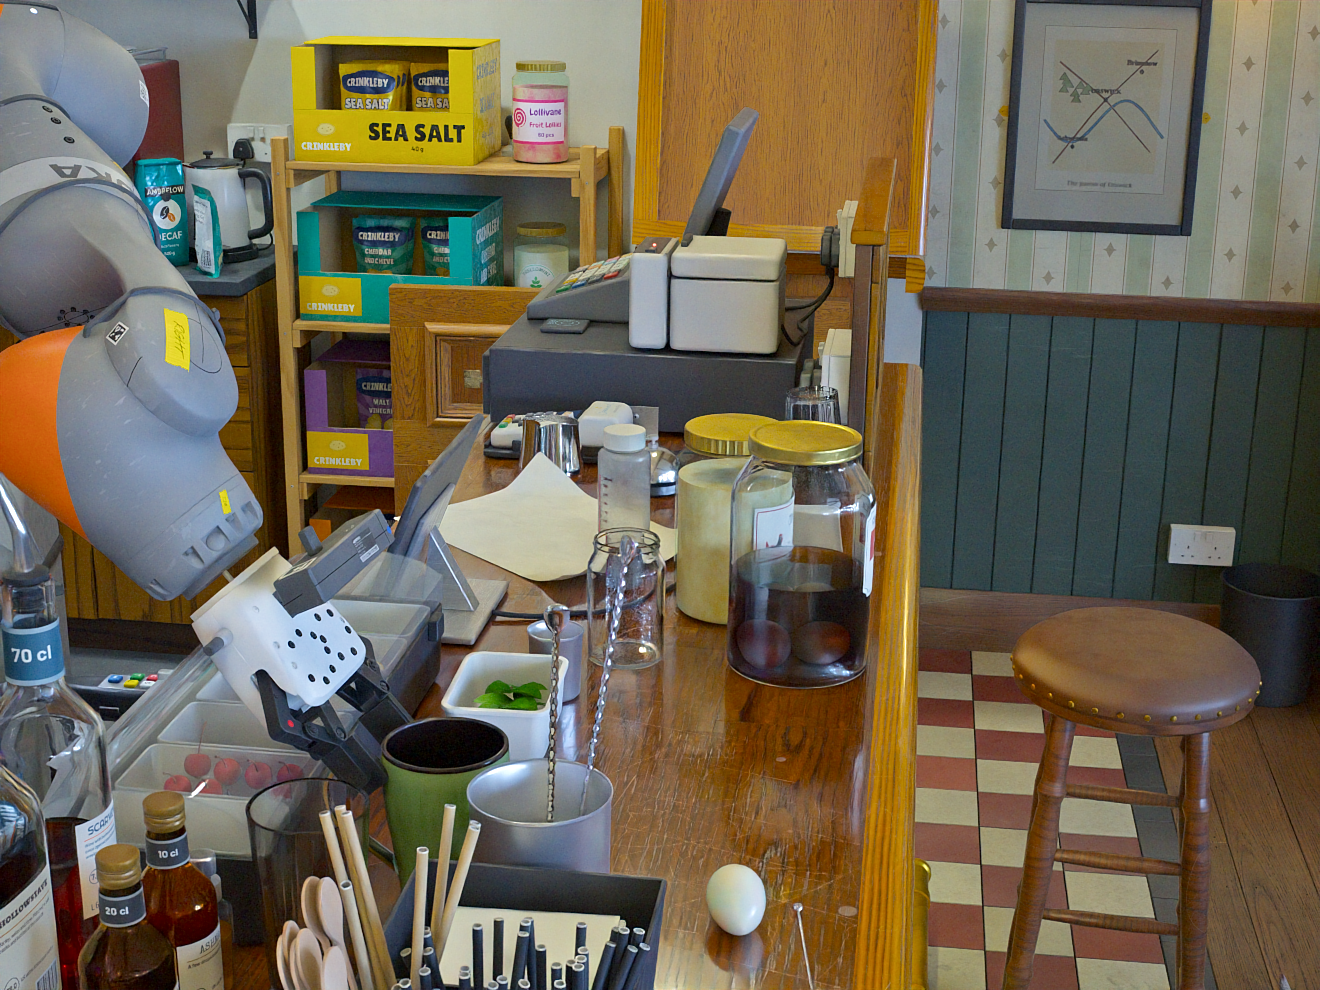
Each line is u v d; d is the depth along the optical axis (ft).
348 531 4.177
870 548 5.533
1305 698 13.924
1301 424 13.918
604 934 3.701
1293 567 14.076
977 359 14.110
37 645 3.653
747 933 4.180
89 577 14.088
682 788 4.915
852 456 5.433
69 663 11.027
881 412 8.583
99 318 4.046
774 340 7.990
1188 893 8.205
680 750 5.136
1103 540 14.391
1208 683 7.950
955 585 14.662
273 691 4.077
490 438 7.862
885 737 5.233
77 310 4.388
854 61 12.225
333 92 13.867
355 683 4.412
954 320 14.047
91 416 3.967
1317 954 10.476
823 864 4.534
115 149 5.007
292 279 13.360
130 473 4.012
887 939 4.208
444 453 5.827
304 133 13.029
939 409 14.264
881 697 5.498
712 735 5.231
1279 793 12.432
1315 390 13.830
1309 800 12.314
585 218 12.871
